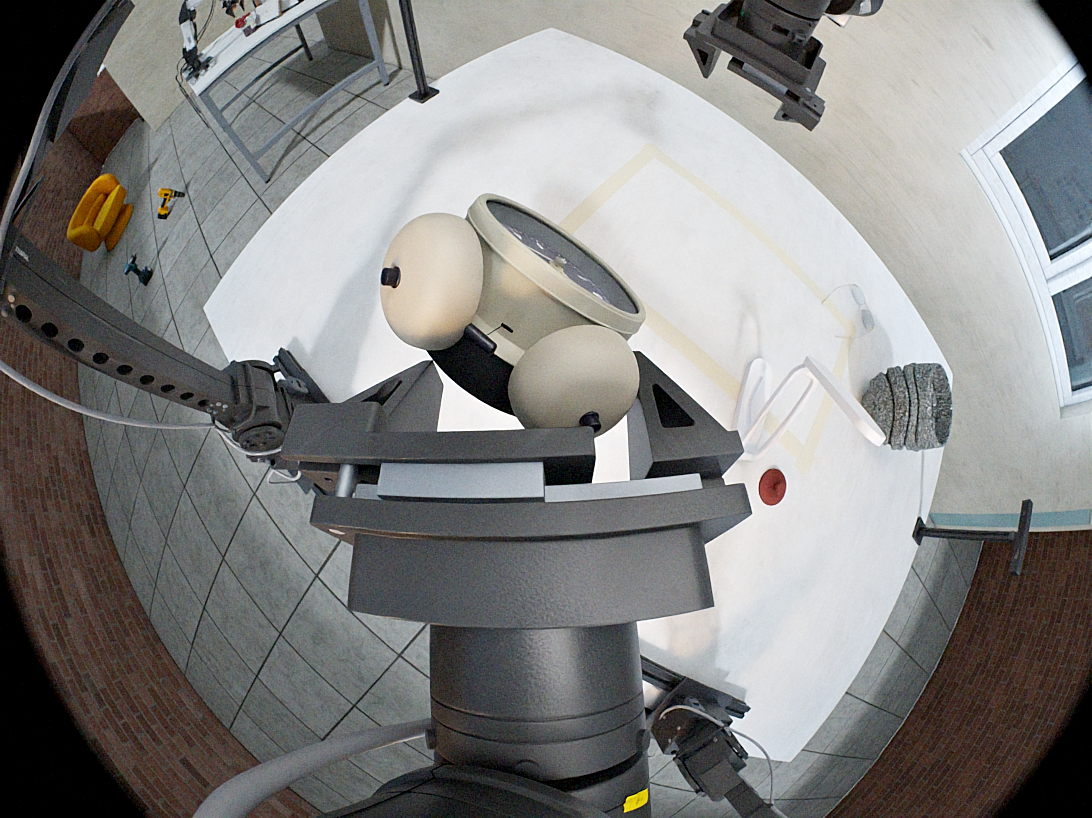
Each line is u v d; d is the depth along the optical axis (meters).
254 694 0.760
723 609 0.480
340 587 1.006
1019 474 0.597
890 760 0.795
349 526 0.062
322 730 0.802
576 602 0.059
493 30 1.036
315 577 0.997
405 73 1.539
